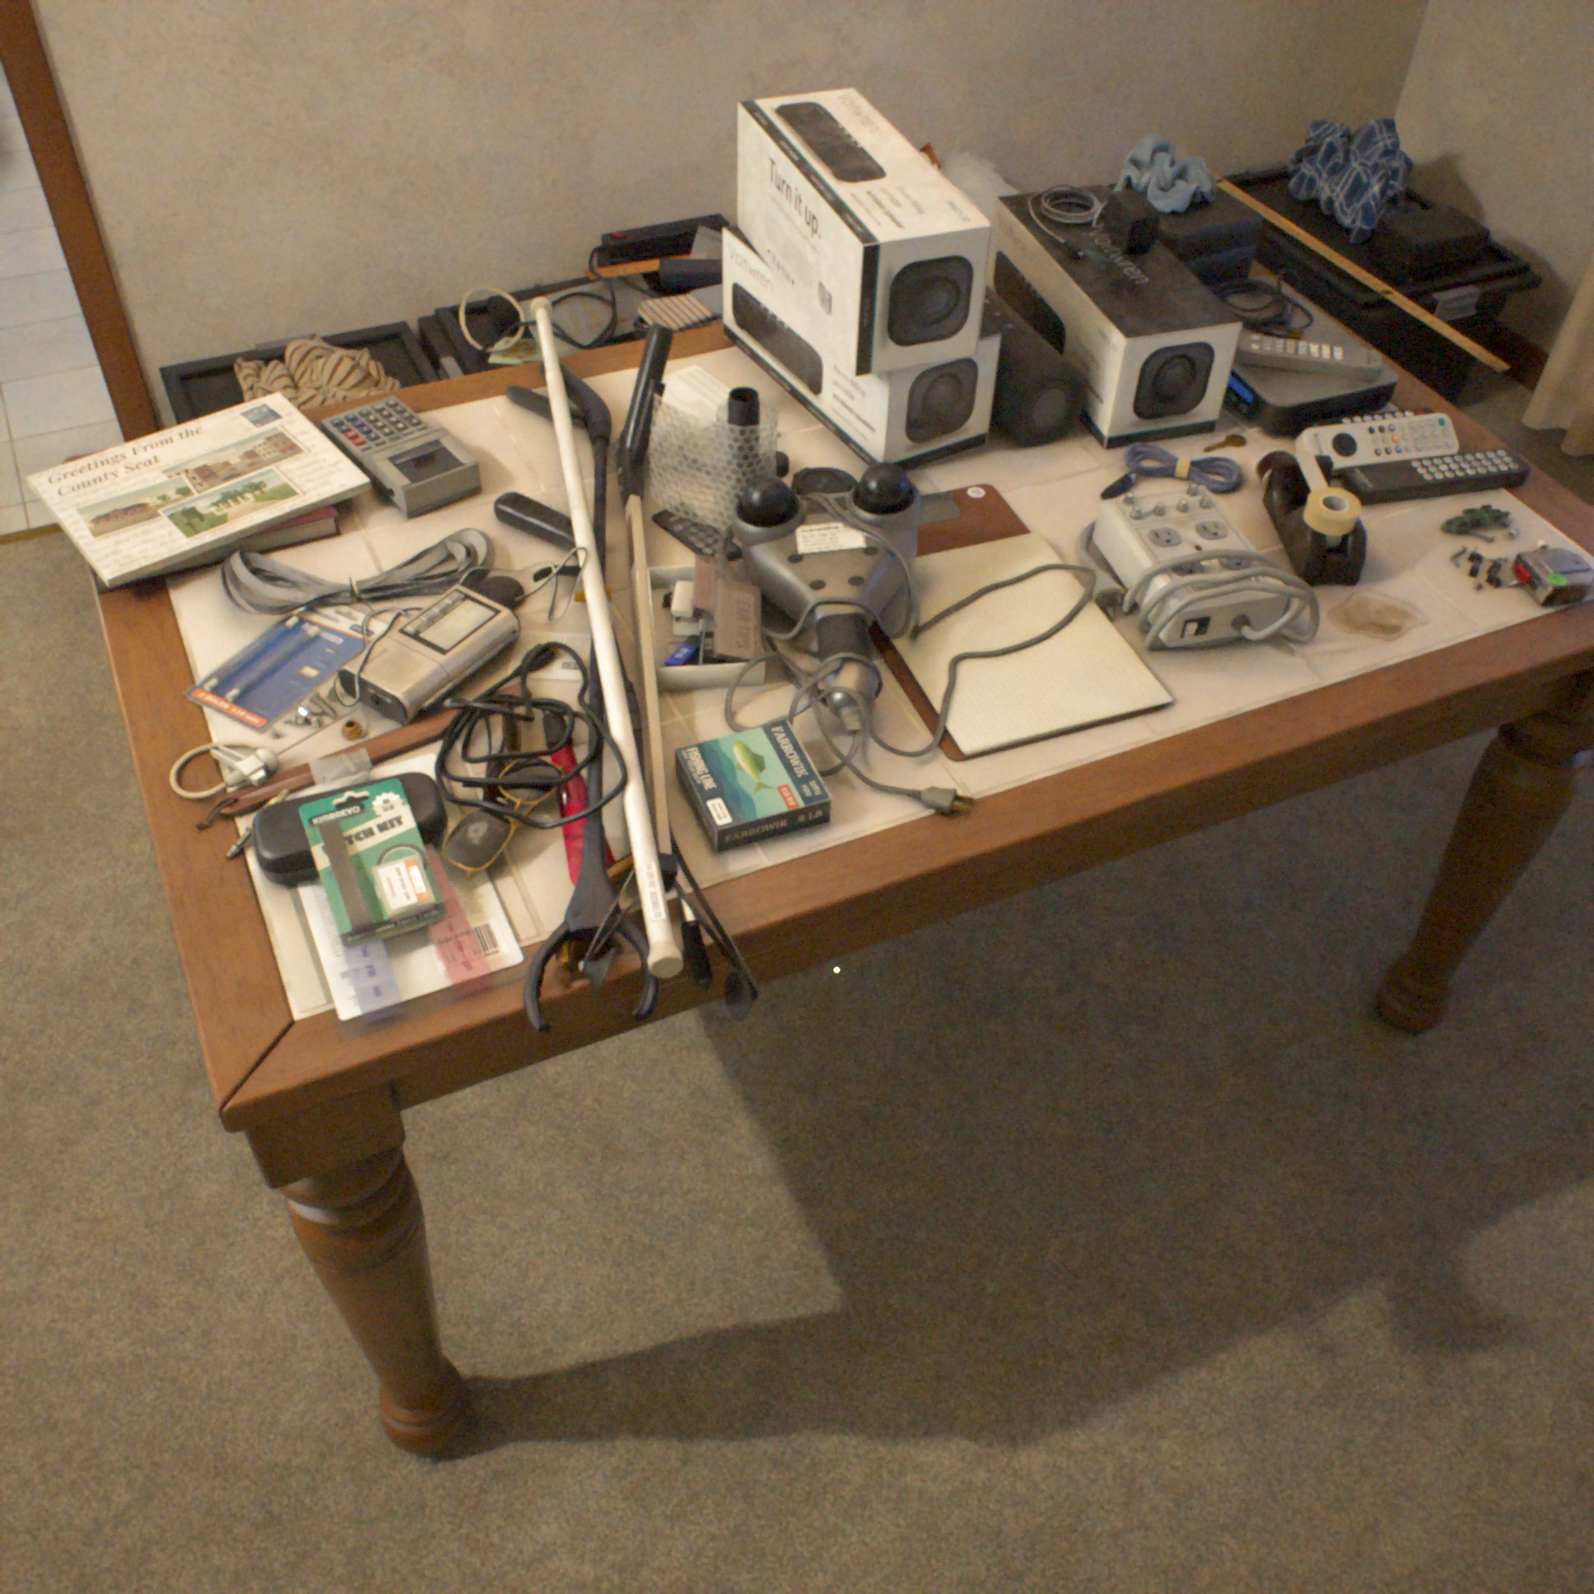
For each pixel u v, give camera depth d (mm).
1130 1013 2157
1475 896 1925
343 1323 1809
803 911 1276
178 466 1624
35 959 2163
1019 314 1899
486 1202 1924
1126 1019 2149
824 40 2794
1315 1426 1760
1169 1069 2092
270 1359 1775
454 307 2790
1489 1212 1958
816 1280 1865
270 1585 1609
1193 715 1457
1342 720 1458
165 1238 1876
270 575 1543
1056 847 1370
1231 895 2314
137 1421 1722
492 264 2809
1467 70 3277
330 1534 1646
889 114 2949
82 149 2395
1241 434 1797
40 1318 1803
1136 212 1768
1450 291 2969
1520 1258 1915
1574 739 1713
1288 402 1755
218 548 1561
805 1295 1853
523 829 1329
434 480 1621
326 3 2405
